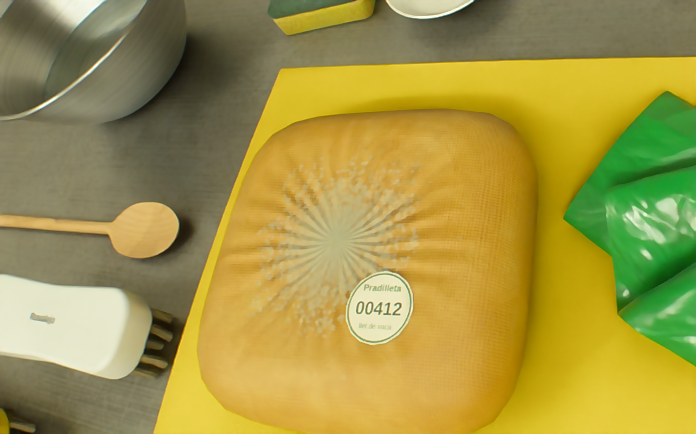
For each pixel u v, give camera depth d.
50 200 0.498
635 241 0.349
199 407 0.362
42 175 0.516
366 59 0.515
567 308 0.364
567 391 0.340
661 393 0.332
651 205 0.348
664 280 0.353
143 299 0.391
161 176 0.488
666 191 0.348
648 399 0.331
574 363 0.347
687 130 0.388
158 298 0.429
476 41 0.505
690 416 0.324
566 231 0.388
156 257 0.448
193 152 0.495
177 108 0.525
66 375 0.406
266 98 0.512
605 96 0.435
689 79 0.431
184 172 0.486
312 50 0.531
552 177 0.409
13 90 0.483
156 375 0.394
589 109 0.431
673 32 0.480
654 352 0.344
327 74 0.486
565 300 0.366
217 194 0.469
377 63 0.510
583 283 0.370
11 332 0.370
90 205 0.486
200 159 0.490
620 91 0.435
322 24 0.537
